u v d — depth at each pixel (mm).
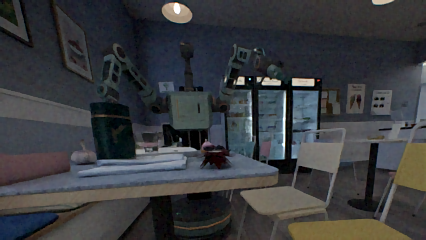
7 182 258
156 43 3634
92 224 1092
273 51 4098
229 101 1302
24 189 227
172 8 1849
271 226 1635
